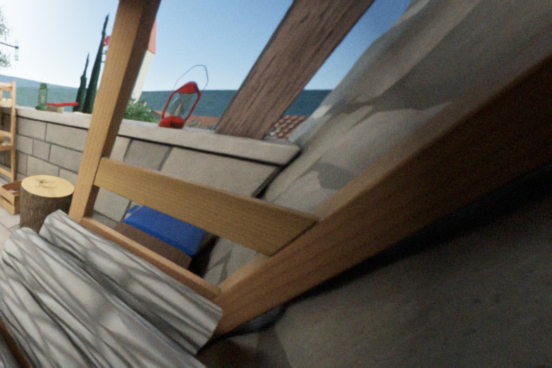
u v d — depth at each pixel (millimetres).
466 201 132
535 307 91
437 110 240
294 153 583
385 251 175
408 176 144
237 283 251
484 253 122
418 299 135
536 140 113
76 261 297
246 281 243
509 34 213
